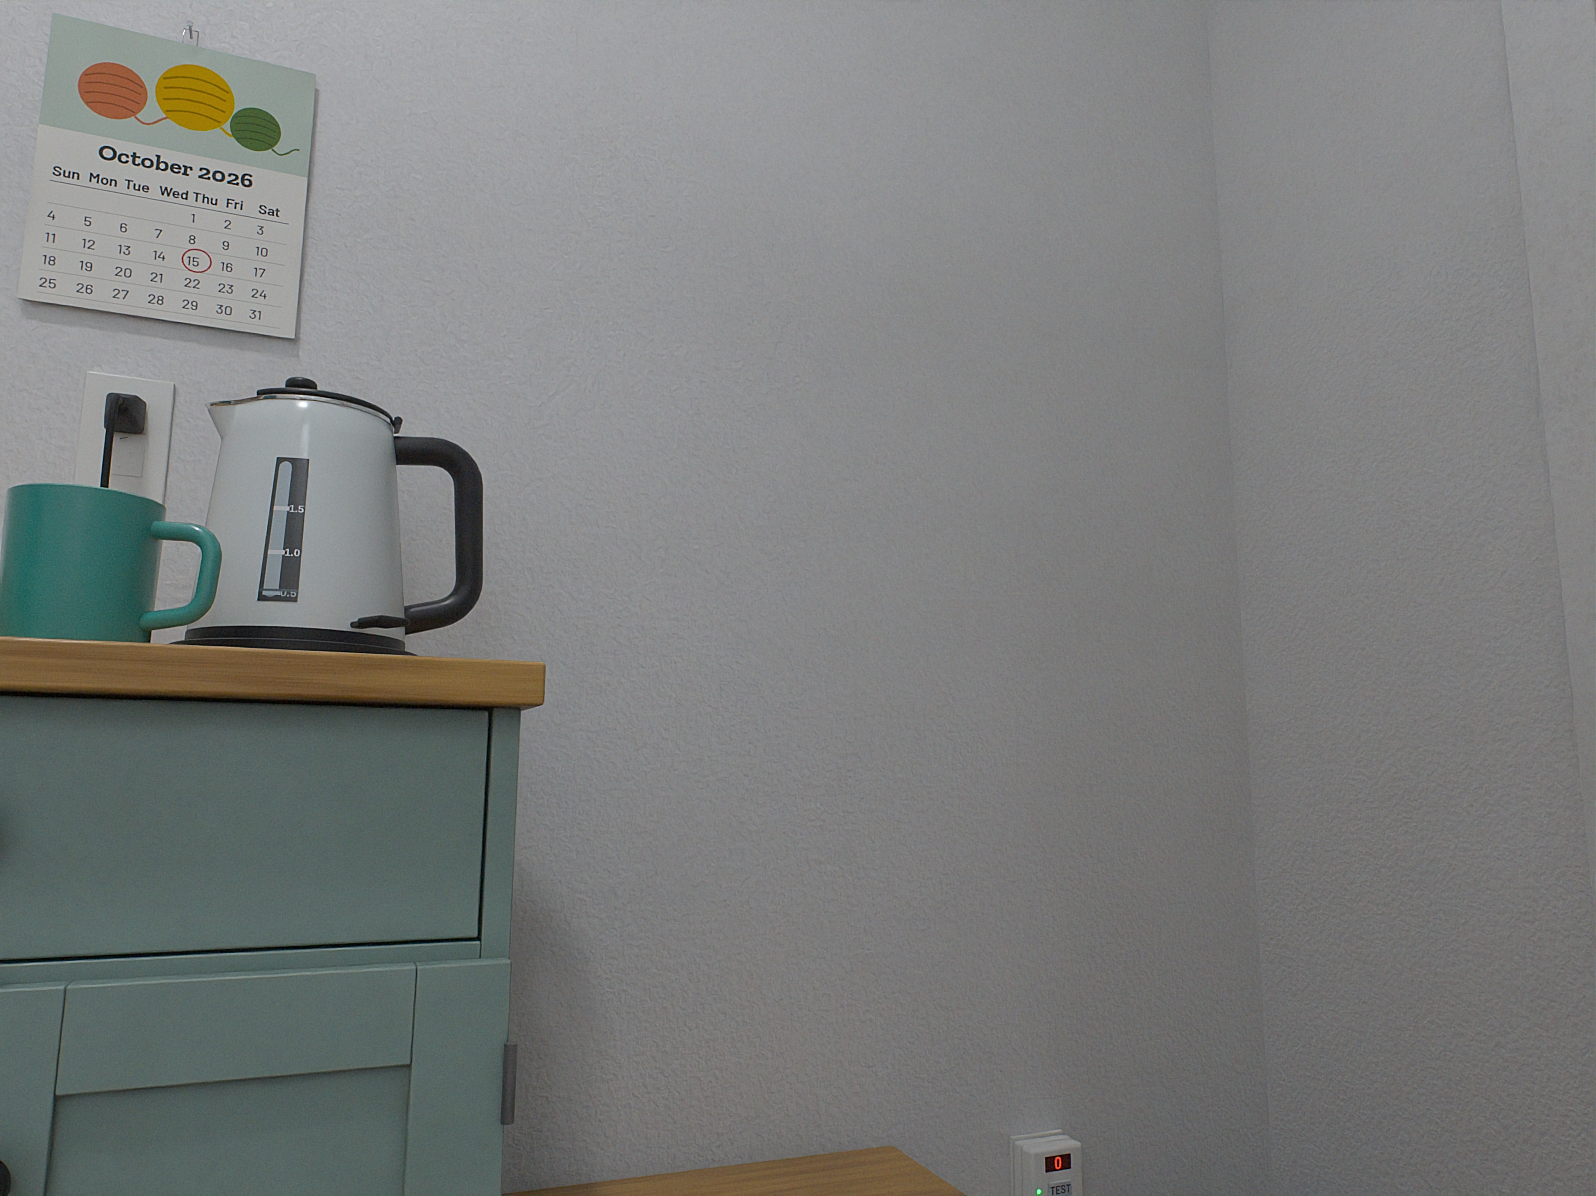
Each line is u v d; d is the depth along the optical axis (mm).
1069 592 1388
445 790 697
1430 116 1288
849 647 1255
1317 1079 1335
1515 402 1172
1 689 598
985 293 1402
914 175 1385
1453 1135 1177
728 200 1275
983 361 1386
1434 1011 1207
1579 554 1084
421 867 685
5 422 962
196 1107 610
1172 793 1408
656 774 1146
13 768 609
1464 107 1249
